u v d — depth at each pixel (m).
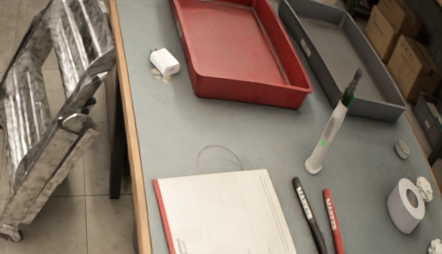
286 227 0.594
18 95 1.307
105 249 1.457
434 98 1.714
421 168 0.664
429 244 0.579
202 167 0.650
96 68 0.959
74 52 1.144
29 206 1.278
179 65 0.739
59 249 1.461
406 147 0.661
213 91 0.699
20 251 1.462
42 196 1.266
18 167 1.212
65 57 1.189
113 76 1.370
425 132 1.746
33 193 1.231
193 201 0.616
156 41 0.795
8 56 1.925
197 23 0.826
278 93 0.681
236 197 0.618
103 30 1.020
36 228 1.499
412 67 1.727
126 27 0.817
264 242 0.584
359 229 0.596
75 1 1.172
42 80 1.253
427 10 1.647
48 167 1.152
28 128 1.313
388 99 0.732
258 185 0.628
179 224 0.599
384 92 0.743
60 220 1.511
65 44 1.165
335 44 0.834
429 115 1.668
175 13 0.801
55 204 1.540
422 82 1.722
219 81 0.676
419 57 1.655
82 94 1.000
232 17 0.846
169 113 0.702
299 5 0.847
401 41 1.780
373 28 2.056
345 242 0.586
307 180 0.640
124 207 1.528
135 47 0.785
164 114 0.701
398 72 1.900
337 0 0.892
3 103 1.497
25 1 2.157
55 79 1.835
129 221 1.503
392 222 0.602
